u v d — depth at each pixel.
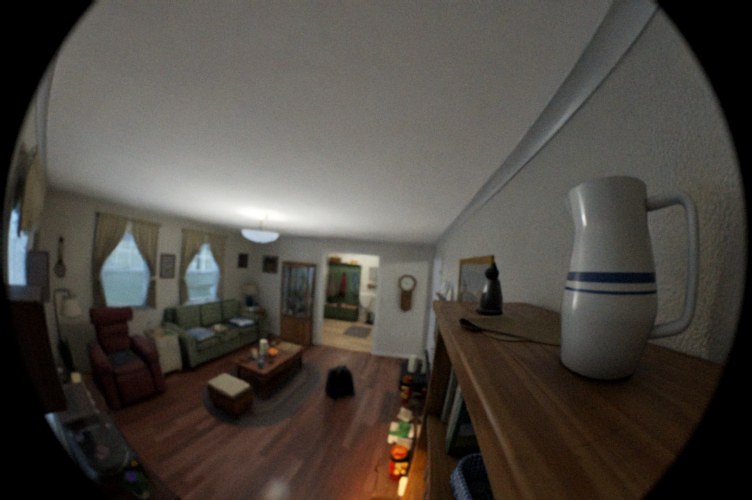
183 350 2.200
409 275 4.146
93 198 1.212
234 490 0.727
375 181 1.153
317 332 4.433
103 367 0.789
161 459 0.631
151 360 1.427
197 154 0.780
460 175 0.956
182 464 0.722
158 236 2.411
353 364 3.640
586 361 0.122
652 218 0.159
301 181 1.204
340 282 6.889
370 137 0.714
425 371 1.418
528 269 0.622
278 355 2.722
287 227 3.325
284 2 0.208
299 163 0.954
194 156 0.796
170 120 0.486
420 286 4.181
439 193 1.251
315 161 0.932
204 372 2.302
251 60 0.340
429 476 0.305
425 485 0.456
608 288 0.117
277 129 0.658
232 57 0.316
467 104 0.480
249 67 0.361
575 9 0.115
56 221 0.674
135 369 1.190
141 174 0.900
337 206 1.776
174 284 2.729
